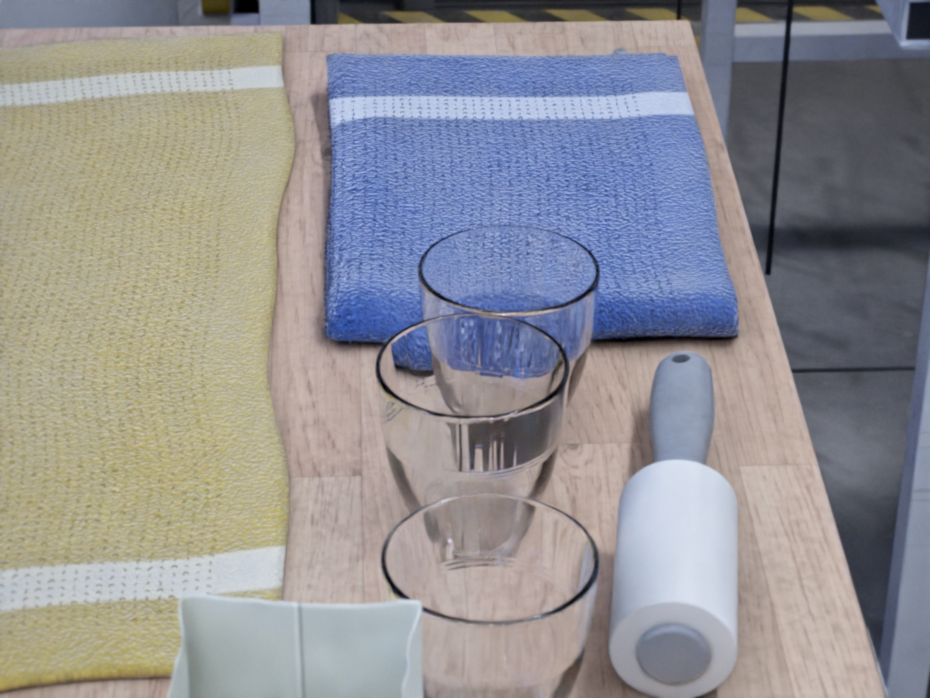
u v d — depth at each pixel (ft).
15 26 10.555
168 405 3.868
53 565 3.510
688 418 3.662
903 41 6.193
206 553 3.539
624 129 4.572
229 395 3.887
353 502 3.674
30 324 4.072
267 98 4.783
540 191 4.372
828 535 3.615
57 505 3.639
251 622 2.698
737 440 3.824
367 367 3.992
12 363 3.969
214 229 4.346
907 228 10.140
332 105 4.669
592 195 4.362
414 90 4.711
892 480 8.604
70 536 3.574
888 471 8.651
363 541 3.591
